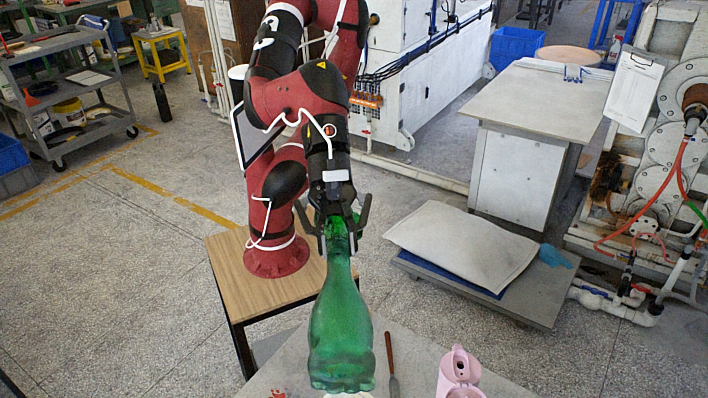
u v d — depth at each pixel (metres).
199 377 1.999
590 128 2.202
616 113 2.097
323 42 4.634
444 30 3.358
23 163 3.171
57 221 2.931
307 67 0.799
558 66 2.764
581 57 3.095
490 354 2.046
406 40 2.930
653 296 2.284
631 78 1.985
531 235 2.680
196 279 2.478
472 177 2.584
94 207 3.041
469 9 3.727
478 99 2.507
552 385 1.917
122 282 2.477
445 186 3.044
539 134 2.231
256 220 1.301
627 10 4.699
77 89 3.390
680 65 1.876
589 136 2.140
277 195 1.223
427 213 2.507
